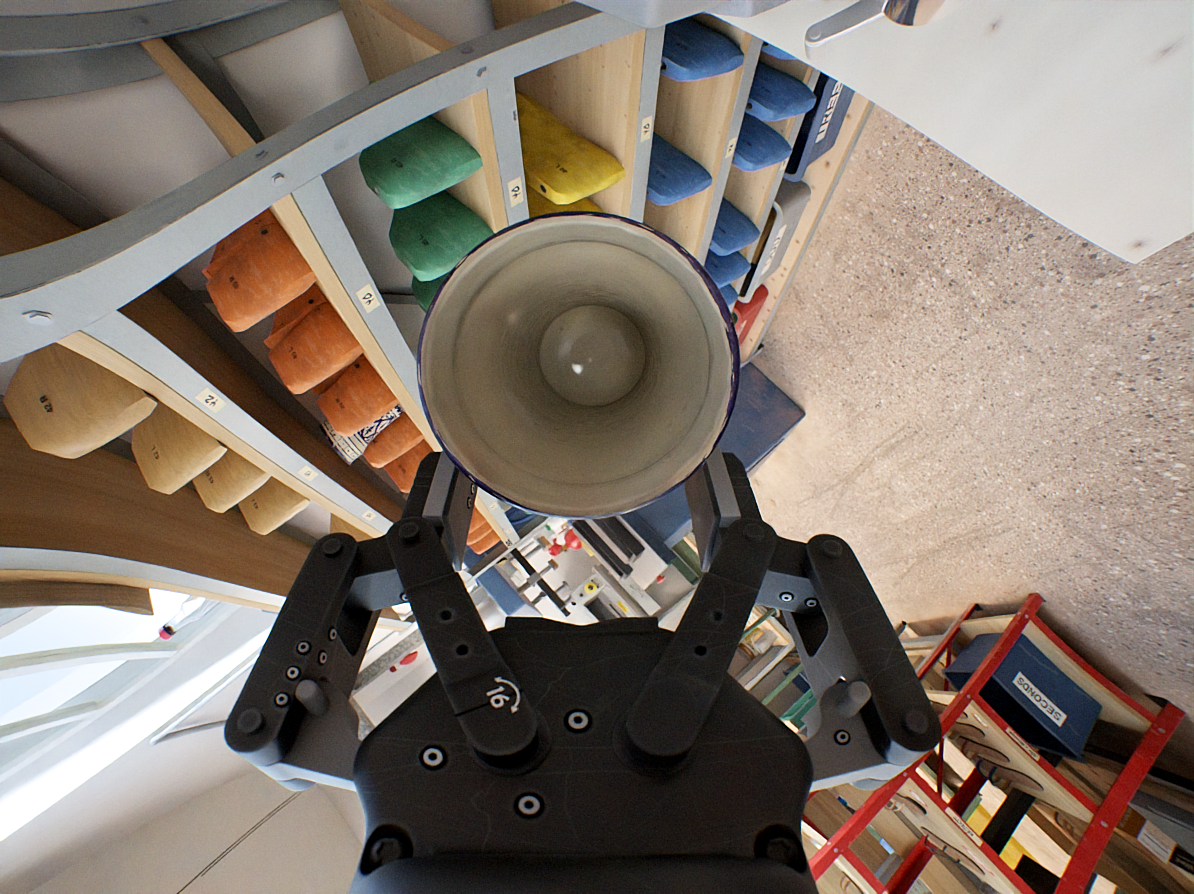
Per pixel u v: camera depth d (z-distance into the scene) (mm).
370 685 3454
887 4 208
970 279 1138
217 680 1647
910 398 1600
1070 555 1369
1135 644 1390
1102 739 1788
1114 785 1367
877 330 1536
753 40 585
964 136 252
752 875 55
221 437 527
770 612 3376
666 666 95
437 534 127
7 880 1764
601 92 577
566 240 145
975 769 1706
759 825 75
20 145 444
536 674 100
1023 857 1548
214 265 468
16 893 1920
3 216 376
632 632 108
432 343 137
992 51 223
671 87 728
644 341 226
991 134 242
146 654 1503
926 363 1449
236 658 1681
